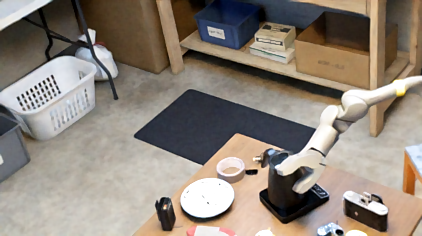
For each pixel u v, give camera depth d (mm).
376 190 2052
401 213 1958
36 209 3359
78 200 3366
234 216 2050
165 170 3456
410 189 2292
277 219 2012
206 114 3811
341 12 3833
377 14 2972
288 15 4107
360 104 1804
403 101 3637
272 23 3910
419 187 3077
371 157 3297
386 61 3529
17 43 4215
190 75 4203
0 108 4218
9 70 4223
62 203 3366
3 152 3527
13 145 3567
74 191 3429
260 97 3879
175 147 3598
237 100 3890
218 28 3967
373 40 3068
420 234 2846
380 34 3065
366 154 3321
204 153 3516
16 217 3332
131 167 3521
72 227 3208
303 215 2010
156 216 2104
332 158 3335
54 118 3795
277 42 3777
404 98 3658
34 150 3784
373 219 1897
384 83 3466
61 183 3500
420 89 1829
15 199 3450
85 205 3326
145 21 4030
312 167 1820
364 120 3550
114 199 3329
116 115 3953
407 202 1991
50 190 3466
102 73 4219
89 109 4016
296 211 1986
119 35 4289
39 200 3413
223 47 4040
